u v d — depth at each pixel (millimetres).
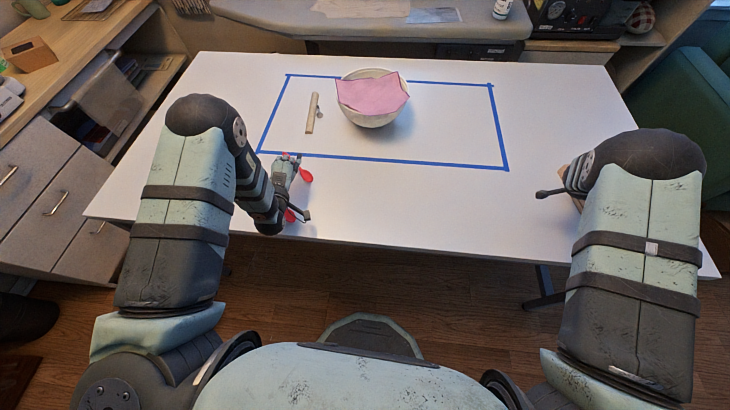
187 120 286
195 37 1789
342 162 813
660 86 1466
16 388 1193
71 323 1369
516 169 777
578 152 800
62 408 1189
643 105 1558
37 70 1131
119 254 1423
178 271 247
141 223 256
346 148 841
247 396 196
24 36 1280
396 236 684
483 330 1287
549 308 1326
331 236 691
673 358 195
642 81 1580
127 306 233
